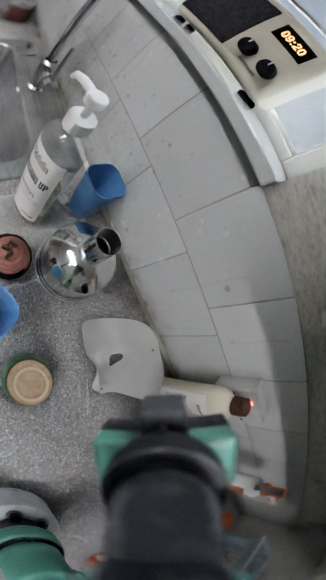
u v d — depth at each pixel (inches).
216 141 9.22
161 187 12.33
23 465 8.41
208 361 15.22
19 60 10.87
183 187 11.44
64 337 12.54
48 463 9.51
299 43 4.85
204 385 12.81
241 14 5.14
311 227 8.32
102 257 10.29
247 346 12.59
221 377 14.61
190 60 7.23
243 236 10.40
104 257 10.29
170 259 14.00
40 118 12.82
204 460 2.66
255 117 10.09
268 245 9.73
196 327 14.75
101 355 13.57
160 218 13.27
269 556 12.24
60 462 10.04
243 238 10.44
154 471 2.53
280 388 11.94
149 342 15.53
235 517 22.40
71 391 12.03
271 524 19.60
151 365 15.45
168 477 2.26
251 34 5.84
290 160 11.32
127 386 14.41
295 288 9.82
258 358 12.35
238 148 8.73
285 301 10.11
